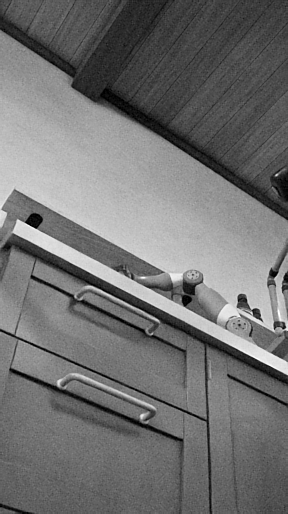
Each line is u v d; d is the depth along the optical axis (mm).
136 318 1061
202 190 2815
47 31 2607
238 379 1141
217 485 937
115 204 2279
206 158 3018
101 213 2185
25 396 823
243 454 1029
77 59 2694
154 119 2899
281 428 1141
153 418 939
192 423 987
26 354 859
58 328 938
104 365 942
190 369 1068
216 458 972
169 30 2572
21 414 801
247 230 2855
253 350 1192
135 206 2360
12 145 2099
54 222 1632
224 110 2841
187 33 2577
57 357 892
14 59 2467
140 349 1028
